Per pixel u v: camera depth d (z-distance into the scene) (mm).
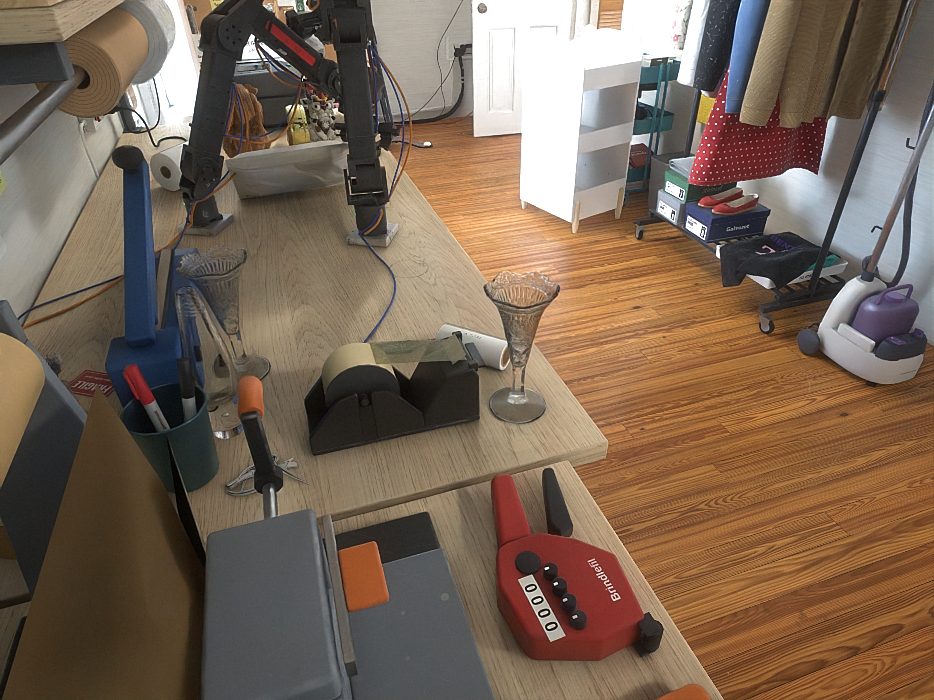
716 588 1545
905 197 2165
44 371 418
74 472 355
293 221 1313
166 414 695
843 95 2284
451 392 728
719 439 1991
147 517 421
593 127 3449
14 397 360
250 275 1109
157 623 380
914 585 1542
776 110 2465
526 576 541
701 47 2367
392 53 5004
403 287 1061
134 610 364
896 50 1958
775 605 1504
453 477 692
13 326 395
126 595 361
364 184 1162
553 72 3028
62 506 332
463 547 613
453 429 758
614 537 620
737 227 2807
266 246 1211
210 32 1137
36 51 384
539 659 512
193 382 666
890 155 2418
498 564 553
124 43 1079
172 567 423
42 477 459
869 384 2202
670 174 2964
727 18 2266
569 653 506
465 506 657
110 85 973
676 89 3576
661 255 3104
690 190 2884
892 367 2119
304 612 395
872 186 2517
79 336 951
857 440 1975
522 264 3050
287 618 392
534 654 508
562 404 794
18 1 361
